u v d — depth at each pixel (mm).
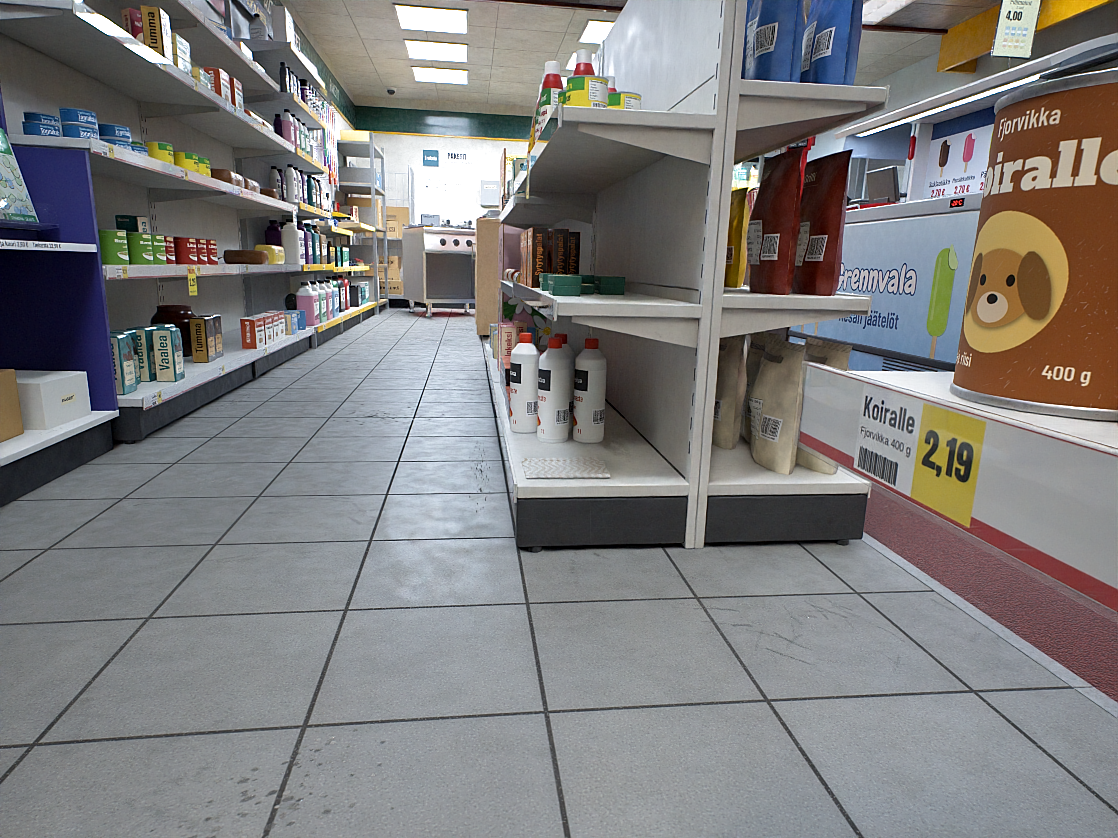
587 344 1710
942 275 2847
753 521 1469
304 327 4274
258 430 2355
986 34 5423
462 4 5549
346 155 7892
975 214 2668
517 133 9021
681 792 785
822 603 1242
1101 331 231
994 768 844
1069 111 229
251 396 2921
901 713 940
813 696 970
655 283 1706
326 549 1408
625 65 2036
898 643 1117
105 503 1634
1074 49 2529
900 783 812
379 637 1086
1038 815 774
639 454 1650
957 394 274
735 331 1388
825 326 3763
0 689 941
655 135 1288
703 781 803
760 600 1245
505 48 6629
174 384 2339
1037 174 238
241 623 1118
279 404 2779
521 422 1813
